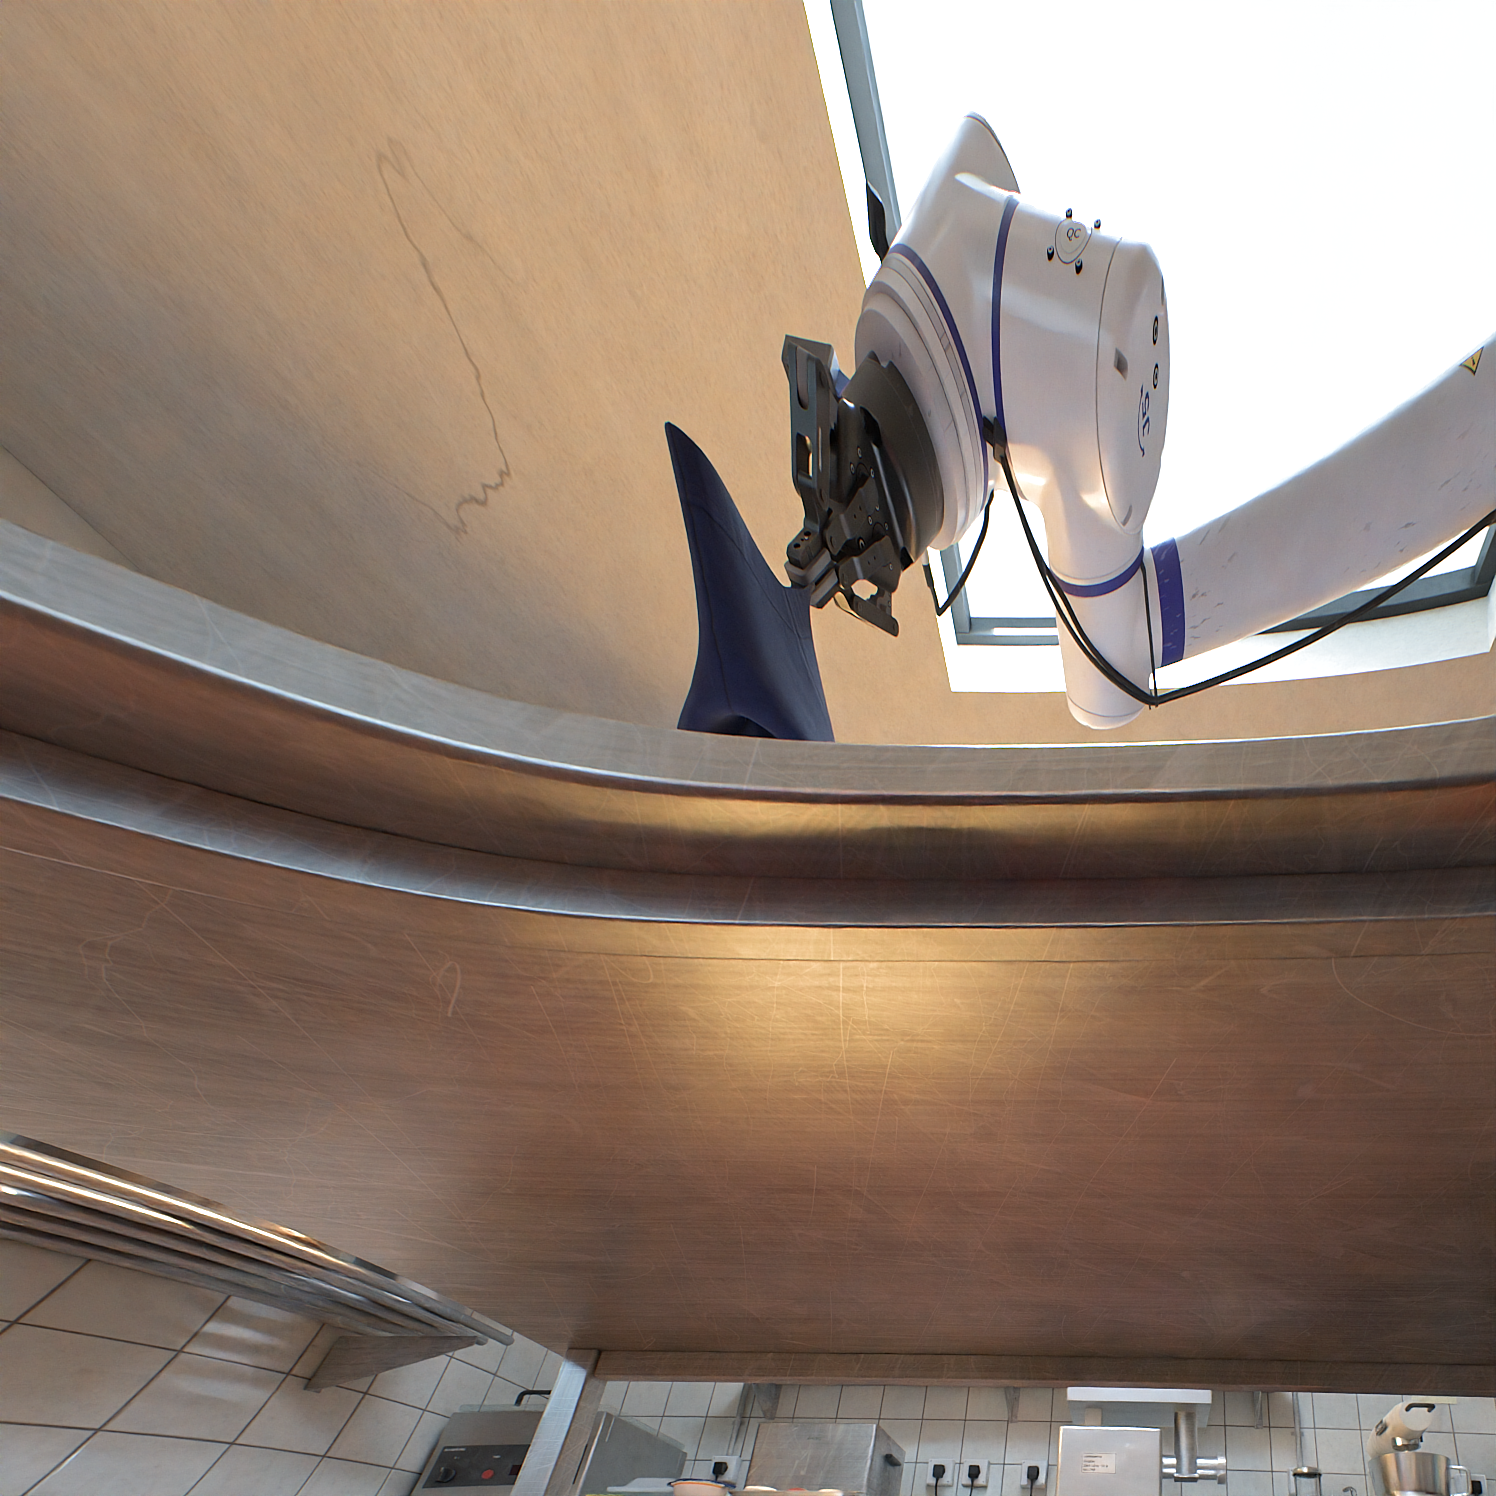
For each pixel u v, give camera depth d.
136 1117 0.716
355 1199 0.797
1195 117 1.720
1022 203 0.846
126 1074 0.672
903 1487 2.854
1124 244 0.814
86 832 0.466
